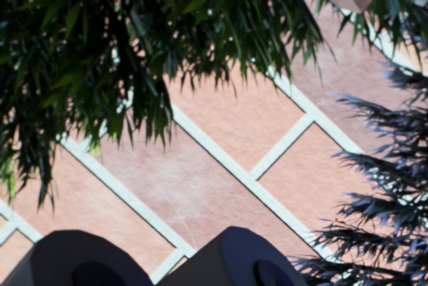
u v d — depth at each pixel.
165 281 0.112
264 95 1.003
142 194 1.021
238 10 0.404
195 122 1.007
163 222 1.028
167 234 1.031
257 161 1.017
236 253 0.110
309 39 0.771
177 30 0.731
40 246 0.121
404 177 0.657
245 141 1.013
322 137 1.014
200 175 1.019
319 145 1.015
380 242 0.642
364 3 0.185
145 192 1.021
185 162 1.016
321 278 0.669
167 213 1.026
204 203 1.025
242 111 1.006
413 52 0.998
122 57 0.413
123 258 0.128
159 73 0.692
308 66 0.998
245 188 1.022
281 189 1.024
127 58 0.417
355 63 0.999
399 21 0.420
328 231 0.637
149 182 1.019
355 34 0.471
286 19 0.762
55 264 0.121
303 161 1.018
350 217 1.031
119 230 1.028
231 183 1.021
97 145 0.801
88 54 0.402
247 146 1.014
